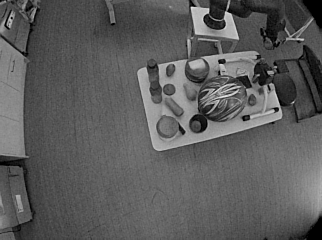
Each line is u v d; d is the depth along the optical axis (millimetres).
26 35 2179
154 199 1669
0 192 1292
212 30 1290
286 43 1828
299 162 1507
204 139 1016
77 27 2243
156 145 1043
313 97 1583
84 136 1884
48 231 1698
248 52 1094
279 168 1545
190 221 1574
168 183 1687
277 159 1570
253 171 1591
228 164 1648
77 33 2214
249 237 1425
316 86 1497
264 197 1507
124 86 1946
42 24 2398
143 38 2054
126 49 2046
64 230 1686
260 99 1017
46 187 1817
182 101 1078
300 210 1362
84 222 1688
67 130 1924
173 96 1091
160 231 1587
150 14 2133
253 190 1547
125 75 1973
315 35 1789
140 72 1149
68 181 1803
